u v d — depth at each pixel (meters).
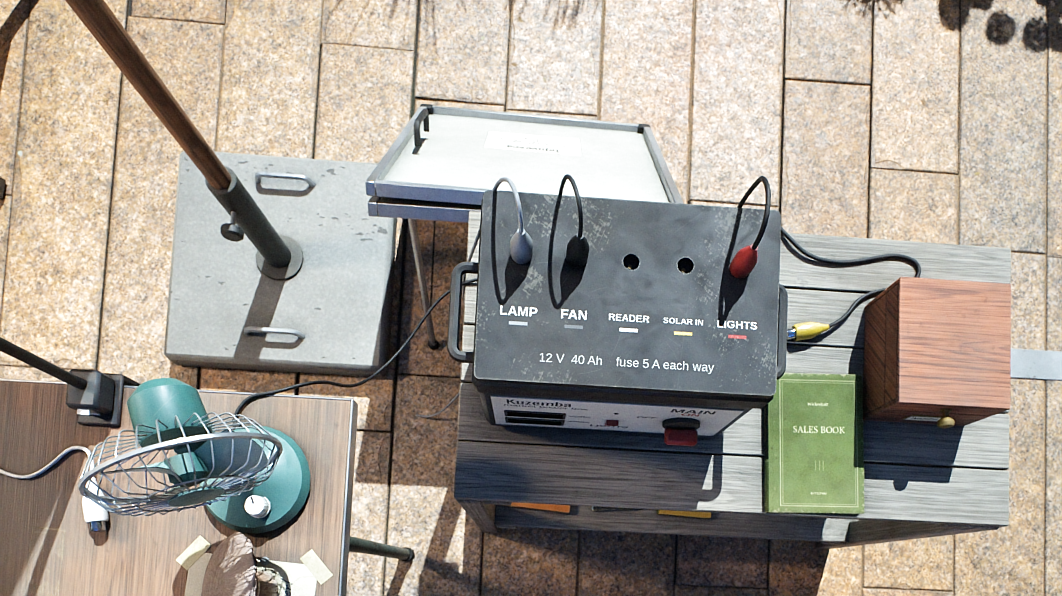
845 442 1.000
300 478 0.816
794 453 0.996
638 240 0.775
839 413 1.002
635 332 0.769
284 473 0.810
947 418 0.933
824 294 1.027
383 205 1.150
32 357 0.703
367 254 1.542
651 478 0.999
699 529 1.434
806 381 1.002
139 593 0.819
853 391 1.005
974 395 0.925
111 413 0.823
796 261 1.028
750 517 1.440
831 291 1.034
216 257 1.525
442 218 1.164
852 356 1.023
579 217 0.697
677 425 0.885
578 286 0.768
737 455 1.014
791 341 1.021
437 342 1.589
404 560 1.540
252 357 1.517
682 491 1.000
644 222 0.776
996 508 1.021
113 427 0.829
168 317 1.516
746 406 0.809
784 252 1.027
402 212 1.157
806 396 1.001
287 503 0.812
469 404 0.992
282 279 1.527
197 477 0.641
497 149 1.398
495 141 1.445
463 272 0.847
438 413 1.554
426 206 1.152
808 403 1.001
